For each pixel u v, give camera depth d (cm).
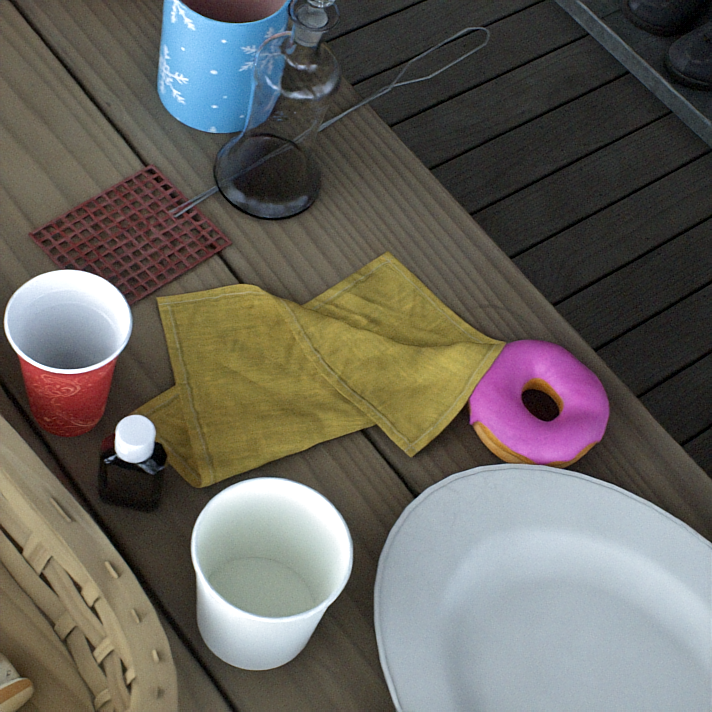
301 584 104.5
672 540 108.9
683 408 210.5
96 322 106.1
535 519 108.4
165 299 116.5
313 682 101.7
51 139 123.4
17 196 119.8
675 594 107.5
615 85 242.8
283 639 96.9
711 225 229.7
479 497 108.4
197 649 102.0
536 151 232.4
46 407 105.1
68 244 118.1
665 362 214.3
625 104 240.8
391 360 116.1
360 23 241.5
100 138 124.3
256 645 97.4
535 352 114.6
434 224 124.7
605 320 216.7
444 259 122.9
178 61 121.5
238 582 103.8
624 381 211.4
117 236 119.2
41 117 124.5
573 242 223.7
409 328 118.5
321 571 101.8
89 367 99.4
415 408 113.6
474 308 120.7
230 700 100.5
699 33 244.4
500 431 110.9
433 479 111.6
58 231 118.2
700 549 108.7
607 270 221.8
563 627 106.0
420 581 104.2
